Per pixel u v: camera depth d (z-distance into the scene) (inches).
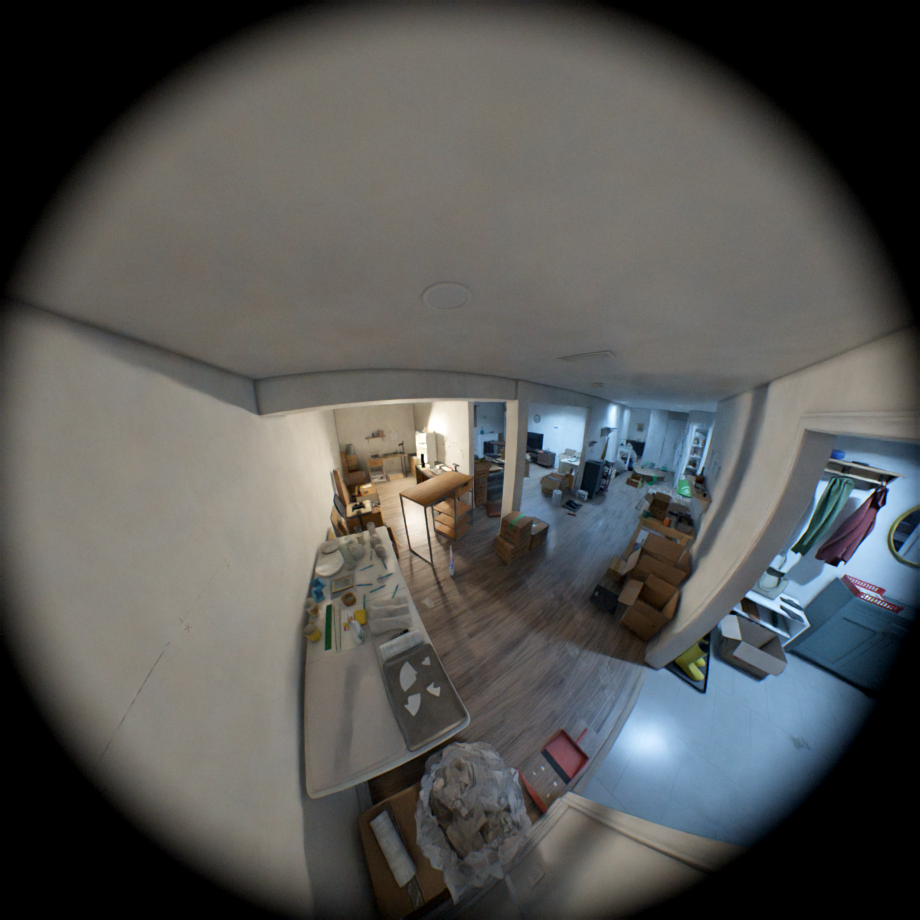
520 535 79.76
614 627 43.78
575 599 59.79
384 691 20.66
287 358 25.84
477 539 106.27
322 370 39.02
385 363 42.88
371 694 19.77
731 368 16.65
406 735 14.10
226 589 14.65
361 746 11.48
